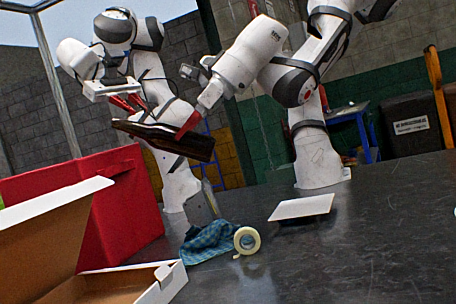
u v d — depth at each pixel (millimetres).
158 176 5631
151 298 659
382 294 545
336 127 3389
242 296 652
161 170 1463
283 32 857
